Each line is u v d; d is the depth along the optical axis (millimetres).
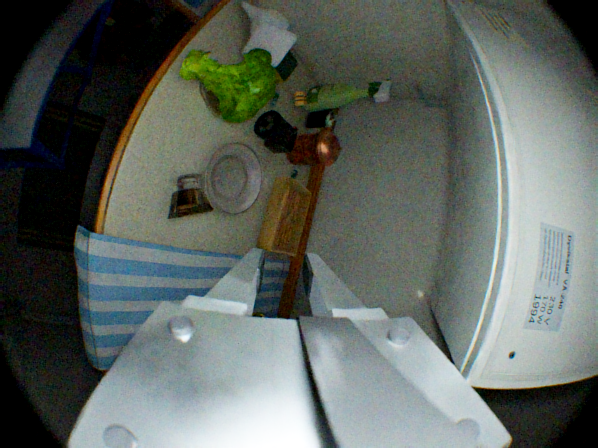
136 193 239
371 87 456
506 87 105
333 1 269
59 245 453
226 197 399
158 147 254
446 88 434
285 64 408
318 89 527
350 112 643
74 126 417
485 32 108
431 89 468
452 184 408
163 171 273
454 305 215
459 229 286
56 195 416
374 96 447
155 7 387
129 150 212
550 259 78
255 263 109
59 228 451
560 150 73
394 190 533
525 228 96
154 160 254
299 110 548
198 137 314
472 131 215
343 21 328
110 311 203
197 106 292
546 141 83
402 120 548
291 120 528
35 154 121
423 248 472
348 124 639
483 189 175
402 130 545
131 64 554
